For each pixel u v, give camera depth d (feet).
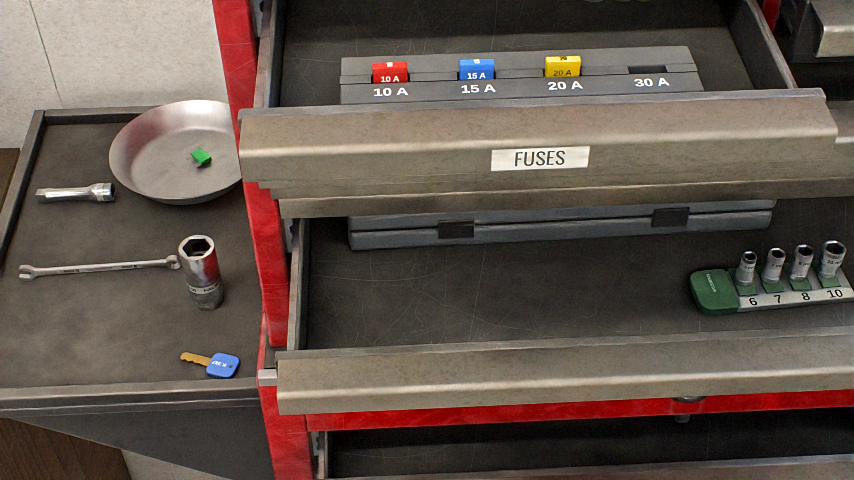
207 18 3.824
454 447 3.065
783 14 2.188
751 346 2.203
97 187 3.441
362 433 3.100
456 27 2.185
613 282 2.526
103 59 3.921
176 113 3.654
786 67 1.946
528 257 2.584
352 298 2.495
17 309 3.156
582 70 2.004
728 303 2.447
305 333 2.405
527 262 2.573
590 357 2.185
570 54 2.039
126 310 3.151
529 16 2.211
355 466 3.022
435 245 2.600
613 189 2.340
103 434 3.095
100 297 3.188
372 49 2.133
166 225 3.401
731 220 2.607
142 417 3.048
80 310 3.152
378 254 2.594
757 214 2.603
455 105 1.811
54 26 3.814
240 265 3.276
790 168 2.190
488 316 2.454
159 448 3.156
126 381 2.969
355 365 2.174
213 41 3.892
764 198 2.383
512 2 2.248
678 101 1.815
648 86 1.968
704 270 2.551
